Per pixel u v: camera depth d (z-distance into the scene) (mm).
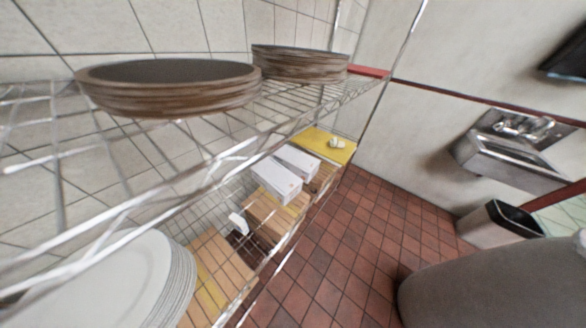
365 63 1310
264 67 349
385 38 1137
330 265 1055
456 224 1391
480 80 949
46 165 286
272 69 340
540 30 733
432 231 1327
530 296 395
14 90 226
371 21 1134
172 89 145
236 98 195
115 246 89
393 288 977
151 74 179
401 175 1644
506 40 812
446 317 590
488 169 894
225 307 533
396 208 1492
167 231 608
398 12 1020
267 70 348
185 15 350
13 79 221
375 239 1229
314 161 754
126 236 93
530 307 389
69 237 69
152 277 293
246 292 706
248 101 215
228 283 549
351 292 944
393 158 1603
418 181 1558
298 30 667
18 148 252
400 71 1188
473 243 1247
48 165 288
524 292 408
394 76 1230
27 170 270
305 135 1059
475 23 847
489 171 896
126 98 142
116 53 296
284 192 588
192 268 396
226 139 640
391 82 1265
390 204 1524
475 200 1315
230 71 227
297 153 792
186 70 210
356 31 1145
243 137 718
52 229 333
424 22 970
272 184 614
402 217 1416
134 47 310
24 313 235
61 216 74
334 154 915
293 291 923
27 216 294
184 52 387
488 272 508
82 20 246
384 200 1558
